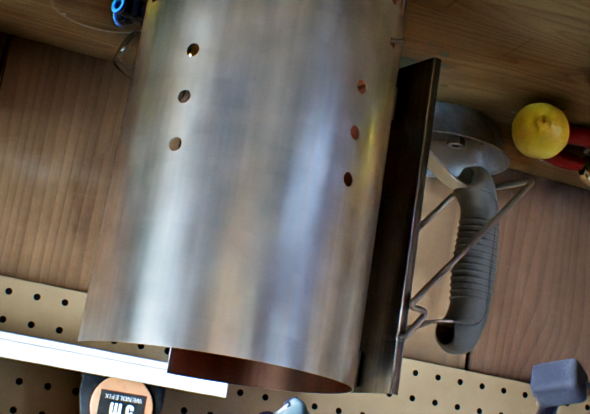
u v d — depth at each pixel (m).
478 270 0.910
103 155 1.118
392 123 0.894
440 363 1.204
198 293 0.698
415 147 0.861
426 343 1.202
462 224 0.929
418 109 0.871
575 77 0.995
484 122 1.105
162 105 0.745
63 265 1.085
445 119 1.086
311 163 0.731
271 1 0.745
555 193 1.292
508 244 1.259
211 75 0.736
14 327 1.033
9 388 1.022
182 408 1.073
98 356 0.960
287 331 0.705
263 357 0.695
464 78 1.036
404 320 0.824
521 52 0.961
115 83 1.136
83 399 0.983
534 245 1.270
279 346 0.701
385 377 0.818
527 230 1.271
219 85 0.733
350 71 0.758
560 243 1.283
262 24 0.741
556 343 1.258
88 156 1.113
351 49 0.760
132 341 0.701
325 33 0.750
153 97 0.753
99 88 1.129
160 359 1.074
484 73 1.017
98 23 1.042
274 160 0.722
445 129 1.078
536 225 1.276
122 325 0.708
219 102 0.729
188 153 0.725
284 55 0.738
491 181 0.930
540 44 0.940
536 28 0.911
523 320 1.248
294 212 0.720
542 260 1.271
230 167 0.717
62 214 1.094
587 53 0.943
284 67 0.736
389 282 0.844
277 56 0.737
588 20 0.883
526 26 0.910
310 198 0.727
